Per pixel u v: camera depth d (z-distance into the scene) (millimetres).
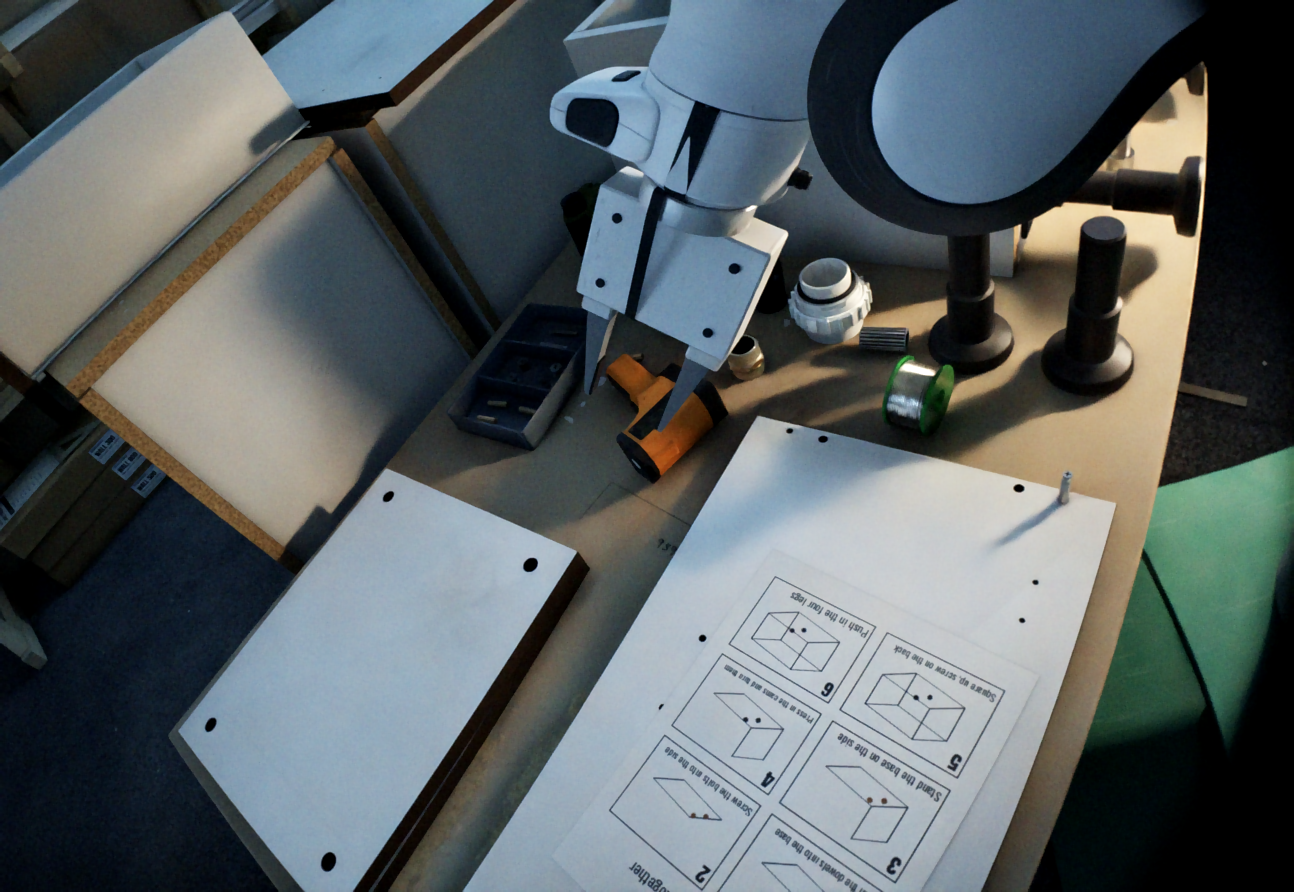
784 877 425
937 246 693
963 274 567
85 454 2055
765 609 550
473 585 673
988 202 217
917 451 597
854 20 214
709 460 691
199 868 1257
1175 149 664
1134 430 516
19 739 1737
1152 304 574
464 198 960
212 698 725
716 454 692
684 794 487
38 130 2077
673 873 456
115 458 2123
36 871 1414
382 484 830
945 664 464
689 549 616
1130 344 562
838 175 251
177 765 1450
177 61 754
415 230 942
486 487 802
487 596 657
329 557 788
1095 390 545
